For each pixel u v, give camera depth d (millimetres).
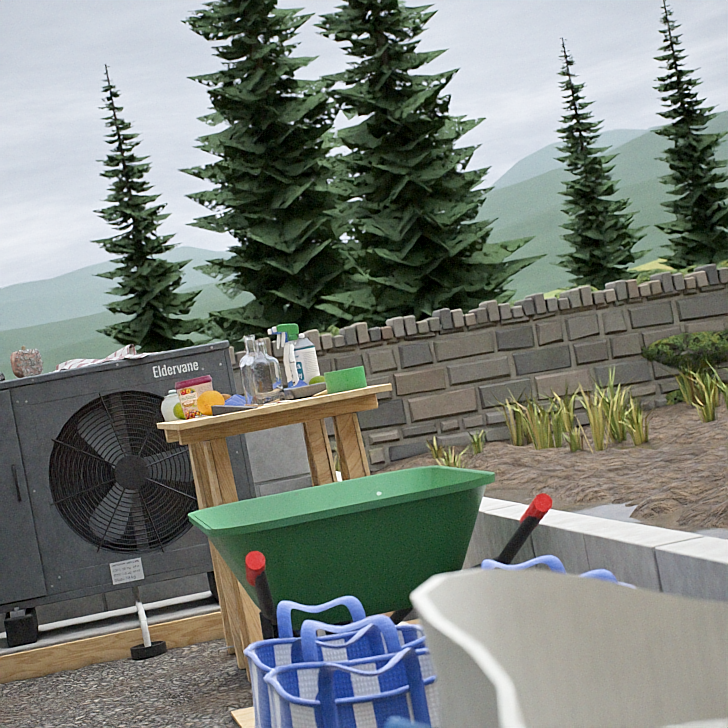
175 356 6975
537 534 4111
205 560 6978
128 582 6934
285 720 2714
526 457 16270
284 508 4652
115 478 6933
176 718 5276
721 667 1456
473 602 1371
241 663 5969
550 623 1418
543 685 1416
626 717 1443
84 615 7697
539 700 1413
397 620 4472
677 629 1452
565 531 3867
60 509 7269
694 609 1451
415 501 3895
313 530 3872
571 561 3864
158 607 7262
